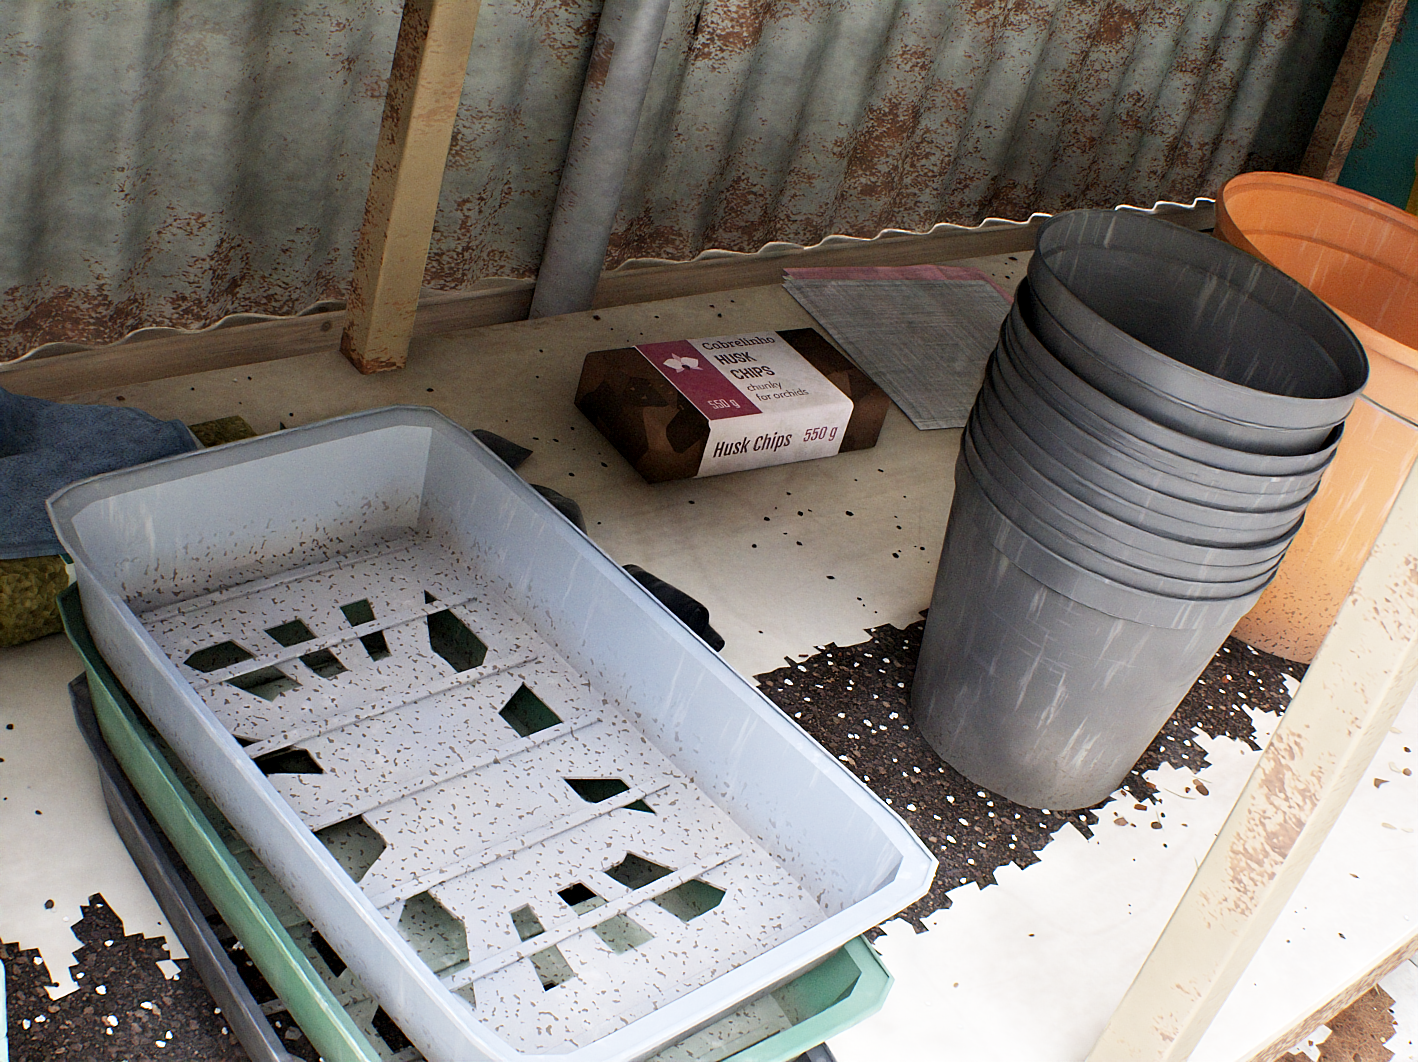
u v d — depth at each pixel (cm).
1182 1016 78.3
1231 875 75.0
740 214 161.7
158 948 79.1
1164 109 194.4
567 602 84.6
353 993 72.9
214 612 81.6
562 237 143.5
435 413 89.7
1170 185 204.4
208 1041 75.6
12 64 109.3
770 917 74.9
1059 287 88.7
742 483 123.2
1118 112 189.6
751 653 108.3
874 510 124.7
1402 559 66.1
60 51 111.6
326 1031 68.2
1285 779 72.1
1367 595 67.6
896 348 144.2
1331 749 70.1
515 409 123.7
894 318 148.6
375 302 119.5
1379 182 195.2
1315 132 190.2
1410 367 106.2
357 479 87.9
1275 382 99.5
